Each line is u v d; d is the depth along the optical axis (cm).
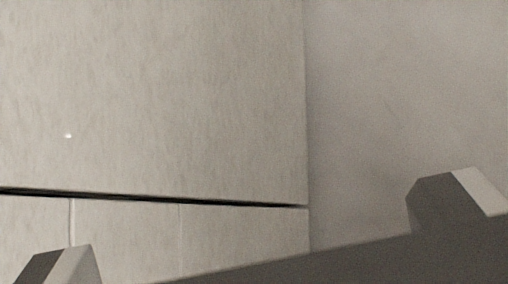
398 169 114.2
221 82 82.2
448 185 13.6
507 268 7.2
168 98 73.1
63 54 60.3
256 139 88.7
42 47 58.2
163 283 8.1
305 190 100.3
